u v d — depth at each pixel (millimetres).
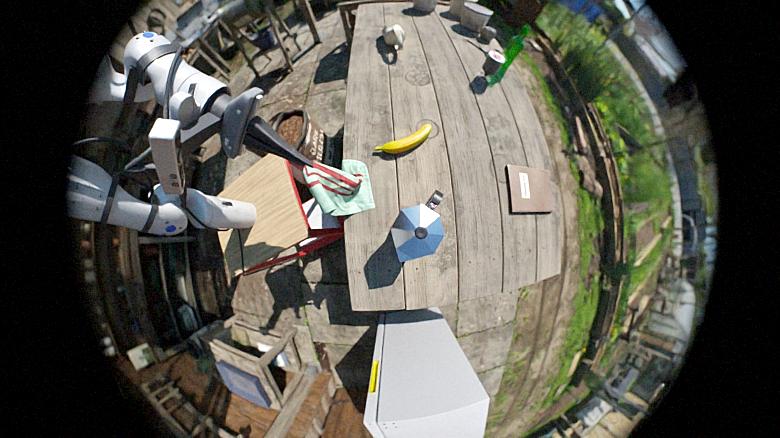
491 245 412
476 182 426
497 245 412
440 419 285
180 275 946
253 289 1137
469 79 460
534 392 1001
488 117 445
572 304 1119
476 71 464
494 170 435
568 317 1107
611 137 1104
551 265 405
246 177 454
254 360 611
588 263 1162
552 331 1103
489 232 415
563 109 1323
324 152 1014
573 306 1117
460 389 371
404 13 505
